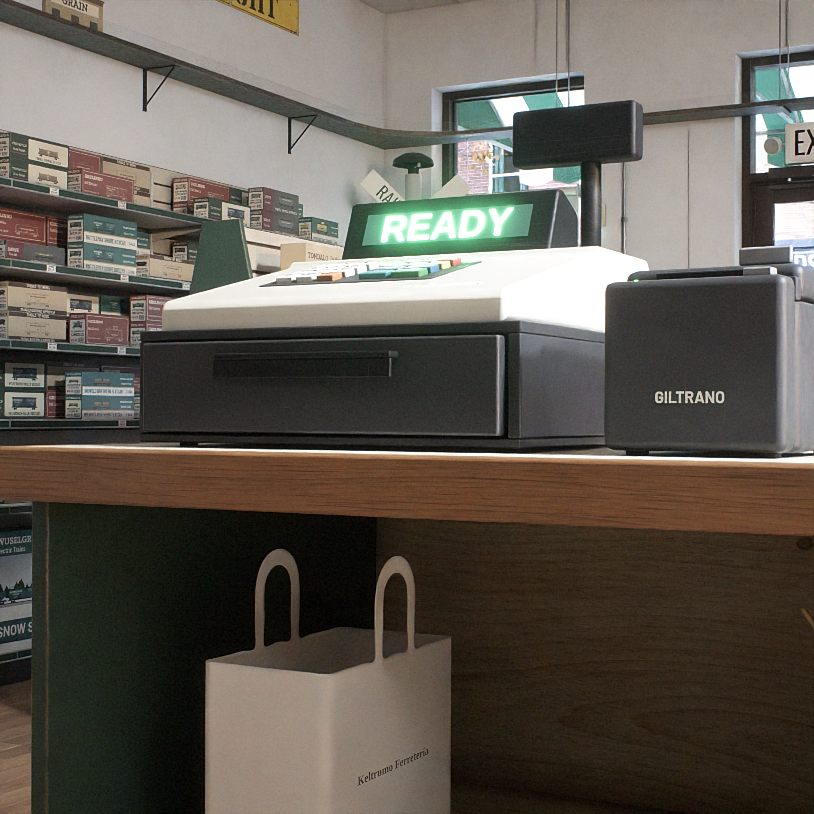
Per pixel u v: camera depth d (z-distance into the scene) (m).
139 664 1.400
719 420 1.061
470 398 1.158
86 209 5.573
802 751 1.558
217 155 6.639
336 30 7.581
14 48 5.472
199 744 1.486
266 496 1.147
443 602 1.770
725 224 7.106
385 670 1.321
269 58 7.020
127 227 5.612
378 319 1.224
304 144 7.303
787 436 1.041
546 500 1.032
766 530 0.956
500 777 1.731
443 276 1.297
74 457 1.243
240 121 6.803
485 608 1.742
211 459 1.173
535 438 1.181
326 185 7.493
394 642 1.476
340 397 1.217
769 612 1.577
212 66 6.603
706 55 7.158
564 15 7.526
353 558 1.765
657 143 7.277
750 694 1.586
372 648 1.489
